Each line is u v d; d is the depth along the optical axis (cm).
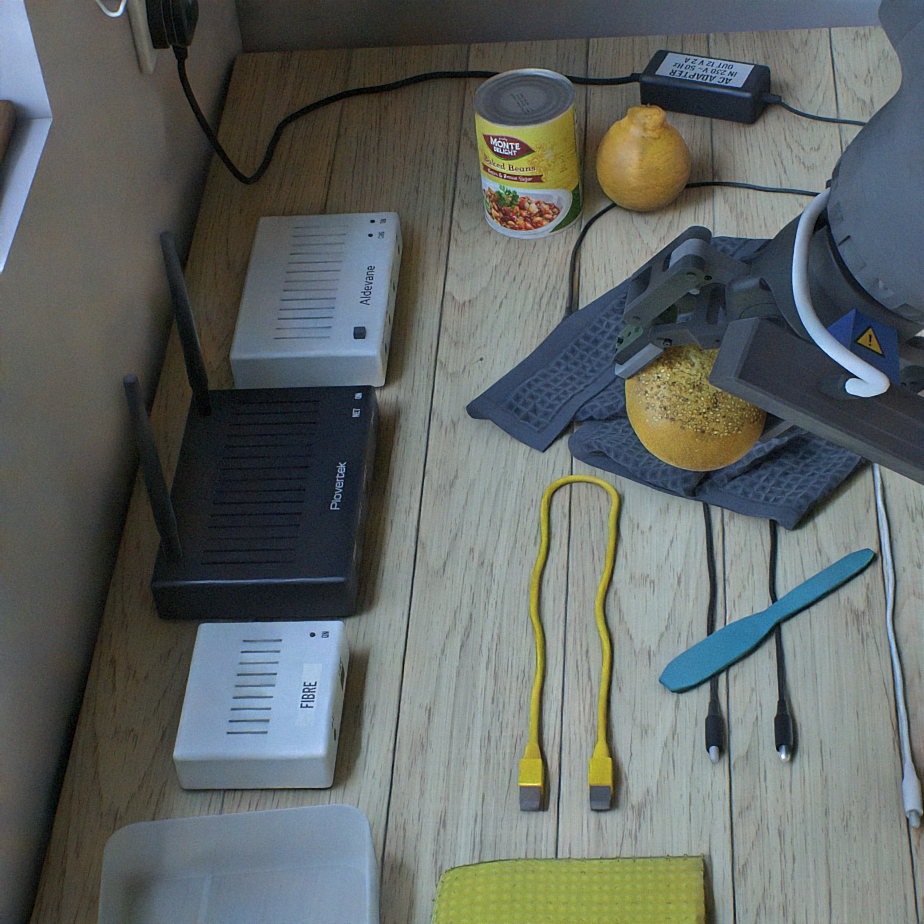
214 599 147.9
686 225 176.0
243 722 138.4
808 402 100.0
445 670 144.7
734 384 99.5
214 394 160.5
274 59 197.8
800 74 189.5
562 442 159.3
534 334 168.0
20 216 137.4
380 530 154.4
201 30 188.4
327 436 156.3
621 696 142.0
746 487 153.2
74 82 150.0
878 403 101.2
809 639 144.1
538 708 141.2
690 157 175.4
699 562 149.8
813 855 132.0
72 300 148.1
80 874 135.4
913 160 95.0
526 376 162.5
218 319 172.4
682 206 177.8
